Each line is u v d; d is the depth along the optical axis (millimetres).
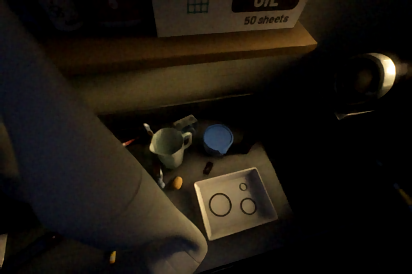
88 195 126
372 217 923
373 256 1384
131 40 320
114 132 764
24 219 586
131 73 590
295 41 355
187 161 724
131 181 155
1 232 564
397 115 1407
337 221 996
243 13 327
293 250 1366
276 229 625
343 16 583
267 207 643
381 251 1406
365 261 1365
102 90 625
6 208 582
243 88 798
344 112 660
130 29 336
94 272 533
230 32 354
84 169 121
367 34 679
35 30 310
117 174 142
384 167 890
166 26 315
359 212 1110
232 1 304
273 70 737
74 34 317
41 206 124
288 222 639
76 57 289
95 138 126
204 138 684
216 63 635
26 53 92
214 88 753
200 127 807
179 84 685
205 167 717
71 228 132
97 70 298
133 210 158
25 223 581
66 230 132
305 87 906
